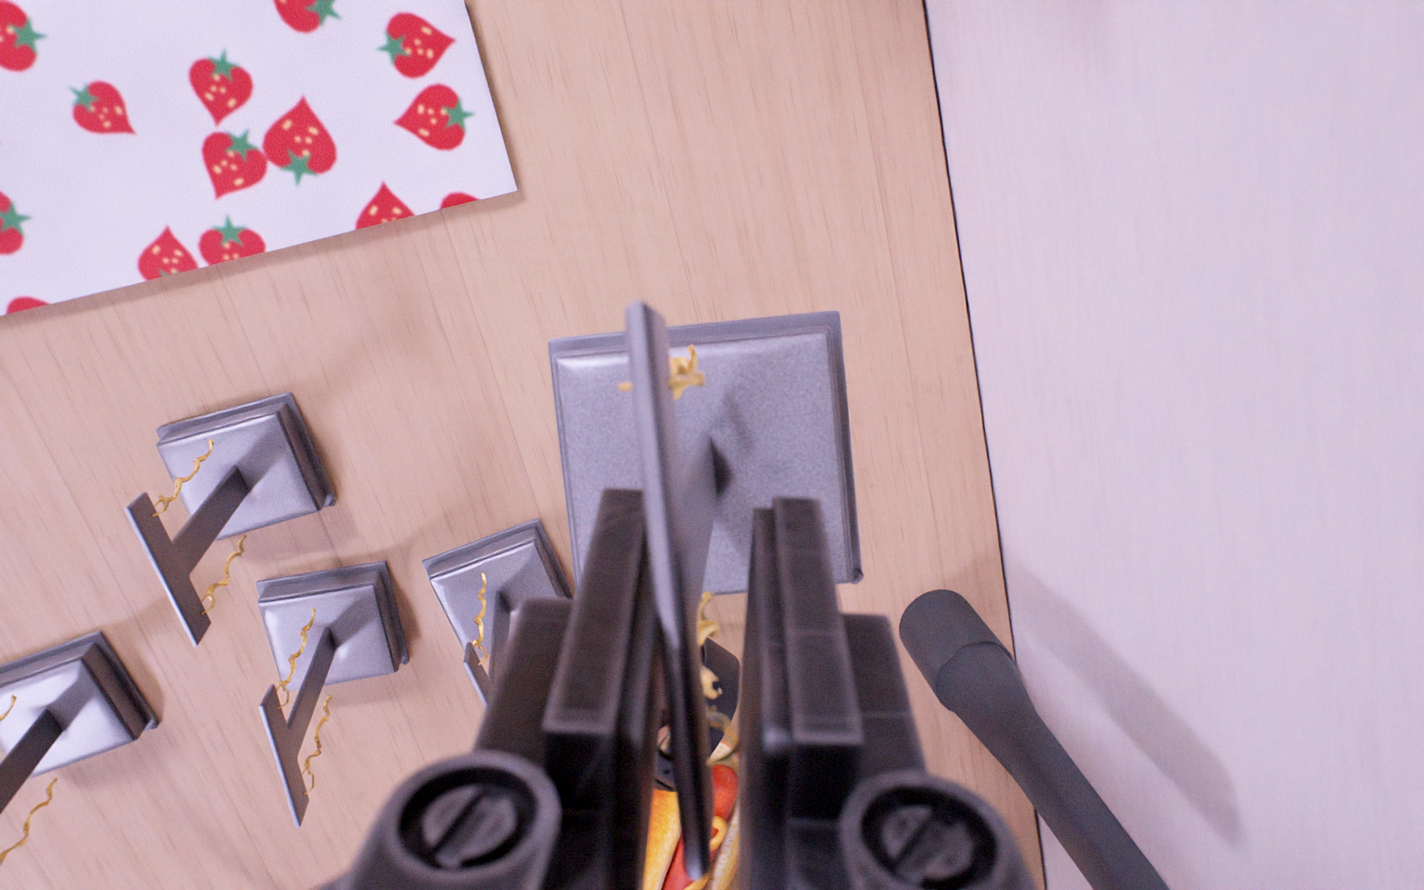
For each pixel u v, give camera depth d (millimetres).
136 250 372
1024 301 388
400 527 432
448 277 401
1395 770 247
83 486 402
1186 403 294
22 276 368
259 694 446
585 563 90
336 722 457
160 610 425
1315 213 221
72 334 382
